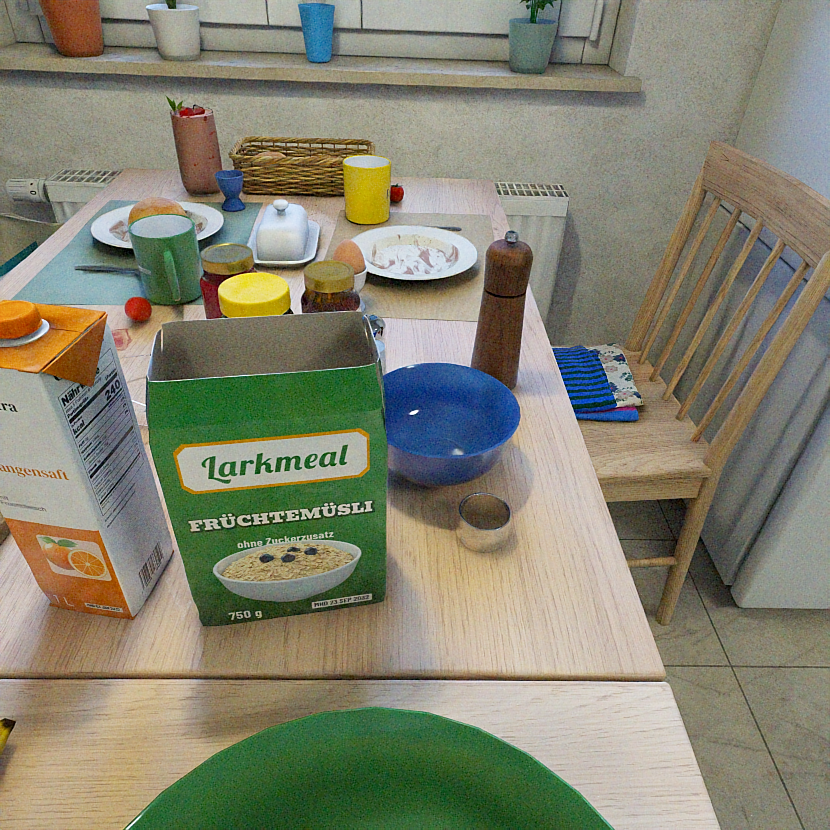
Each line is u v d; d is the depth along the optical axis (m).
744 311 1.044
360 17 1.358
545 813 0.318
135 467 0.447
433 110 1.375
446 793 0.344
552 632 0.479
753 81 1.350
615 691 0.444
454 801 0.344
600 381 1.209
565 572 0.524
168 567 0.514
